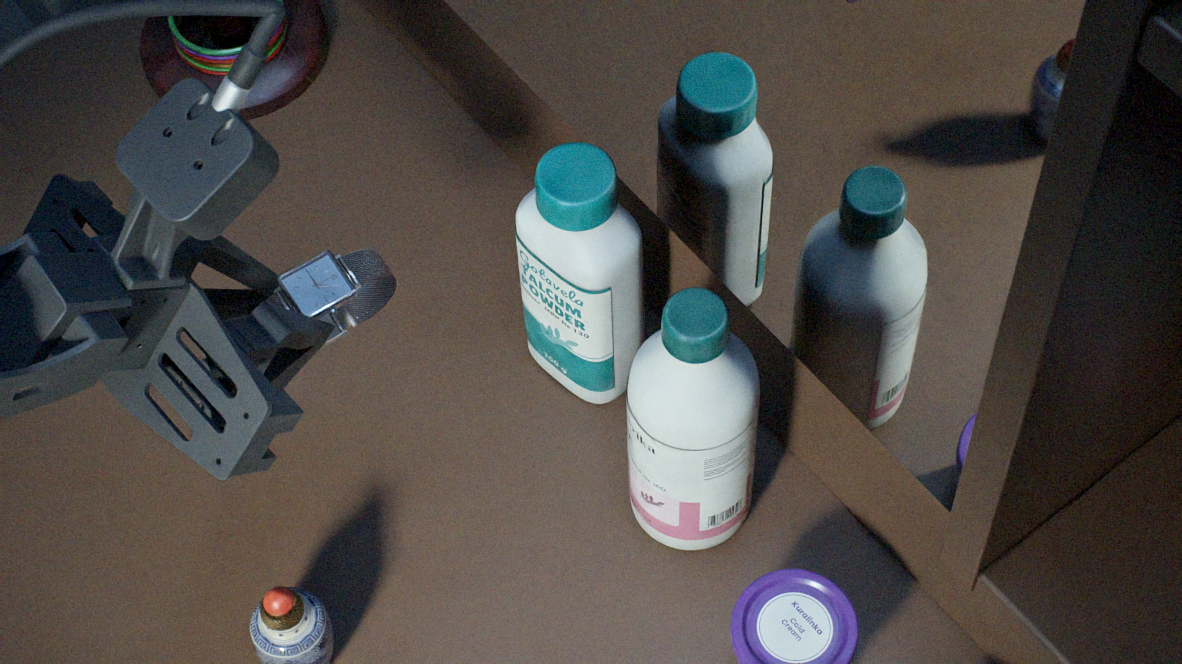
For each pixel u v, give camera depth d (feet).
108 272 2.610
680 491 3.197
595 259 3.184
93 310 2.551
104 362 2.579
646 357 3.071
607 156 3.148
